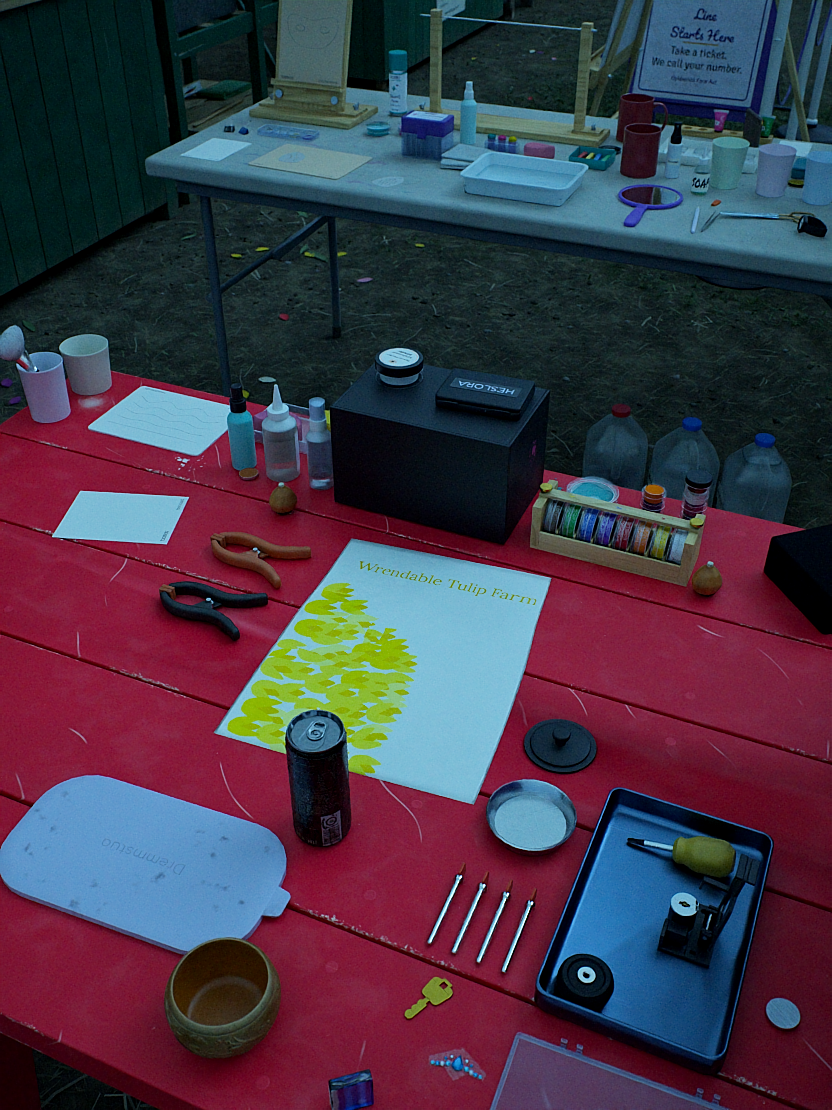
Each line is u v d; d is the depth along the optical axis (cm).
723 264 217.7
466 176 236.1
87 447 156.6
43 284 383.6
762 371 331.3
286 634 124.5
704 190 237.8
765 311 364.4
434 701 116.0
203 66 623.4
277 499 141.2
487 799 105.5
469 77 602.9
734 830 99.9
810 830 102.5
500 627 125.4
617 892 96.8
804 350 342.2
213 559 135.7
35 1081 149.1
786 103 560.8
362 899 96.6
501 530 136.3
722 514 143.1
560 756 109.0
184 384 325.7
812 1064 84.7
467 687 117.6
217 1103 82.4
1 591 130.8
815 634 124.3
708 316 361.8
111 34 376.9
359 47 572.9
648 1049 84.7
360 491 142.2
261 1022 82.9
